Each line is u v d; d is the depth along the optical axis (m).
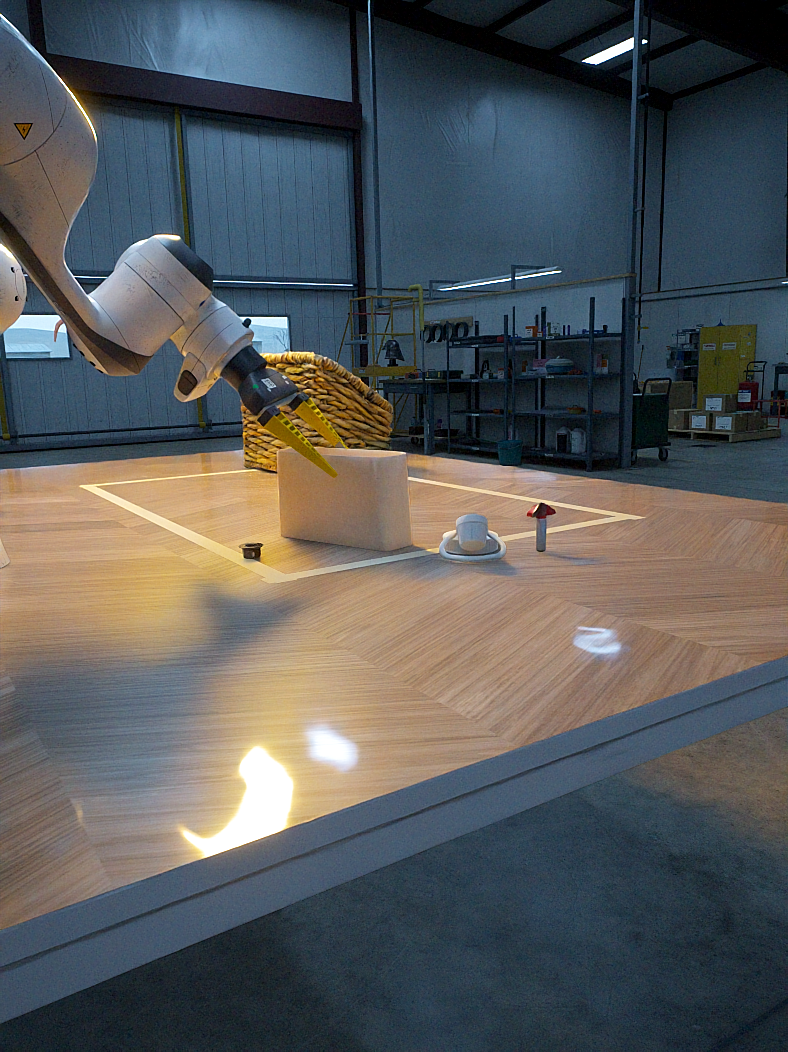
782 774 2.247
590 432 8.240
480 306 10.179
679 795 2.153
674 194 17.852
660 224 18.219
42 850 0.412
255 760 0.498
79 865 0.398
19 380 11.993
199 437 13.427
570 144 16.622
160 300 0.957
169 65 12.440
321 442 1.698
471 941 1.634
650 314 17.749
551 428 9.357
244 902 0.428
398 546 1.056
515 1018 1.443
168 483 1.728
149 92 12.126
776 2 13.431
